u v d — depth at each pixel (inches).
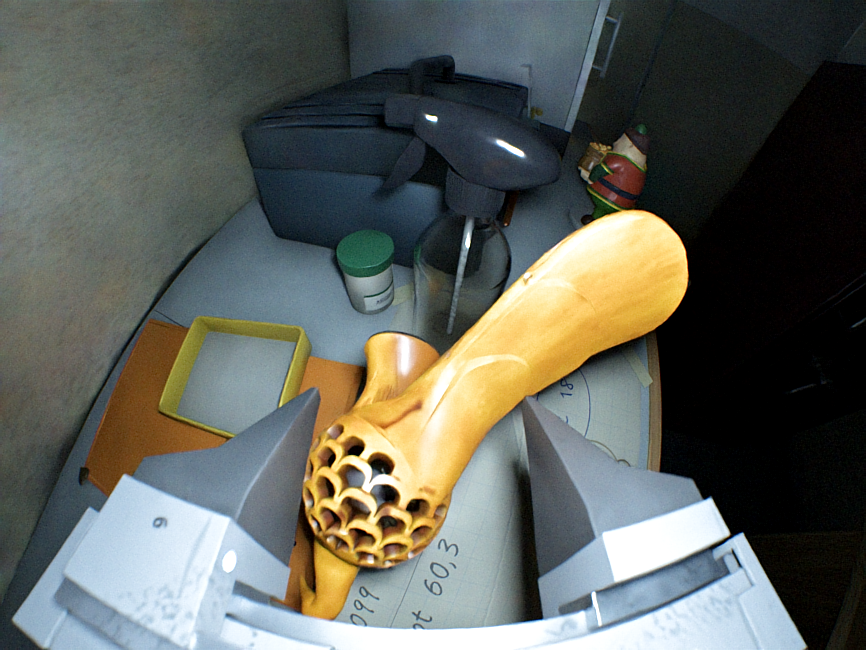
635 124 28.06
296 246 13.27
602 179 12.09
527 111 12.17
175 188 10.35
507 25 11.61
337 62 16.55
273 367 9.64
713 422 34.75
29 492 4.68
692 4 11.70
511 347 3.55
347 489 3.12
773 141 16.57
